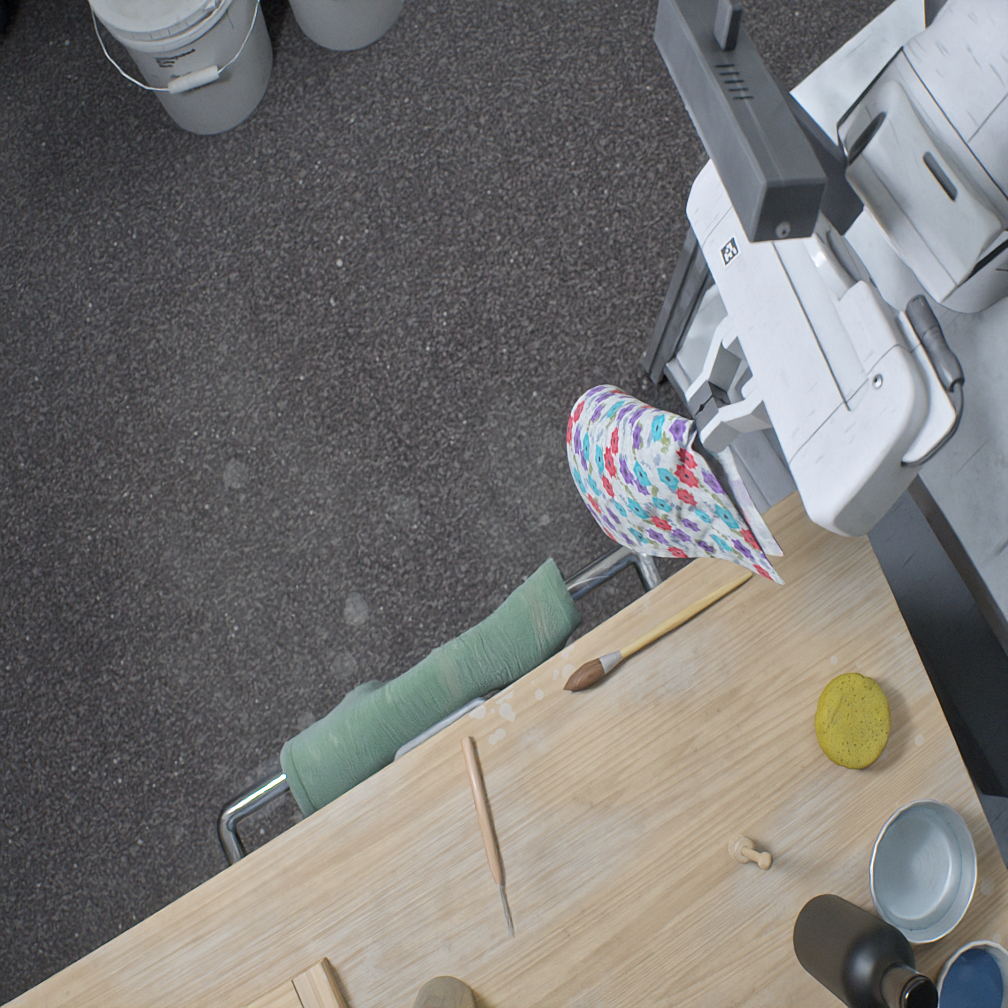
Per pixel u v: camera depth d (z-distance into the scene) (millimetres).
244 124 1949
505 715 945
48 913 1729
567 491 1849
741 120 403
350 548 1831
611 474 700
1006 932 916
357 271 1905
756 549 617
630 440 652
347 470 1851
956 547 1115
